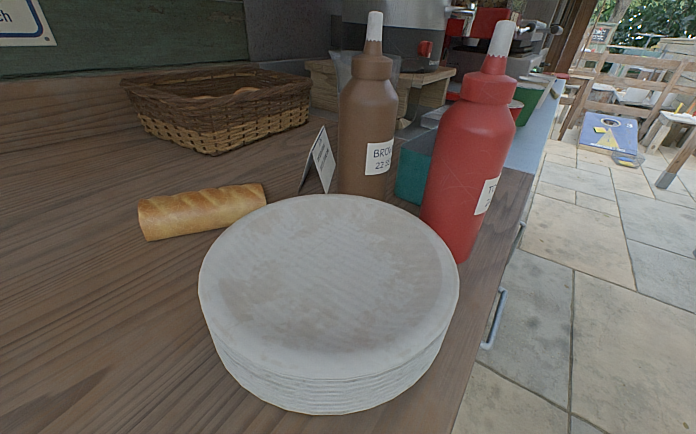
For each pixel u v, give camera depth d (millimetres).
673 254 1872
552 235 1953
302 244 240
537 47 1353
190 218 291
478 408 1033
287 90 529
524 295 1490
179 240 297
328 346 159
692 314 1464
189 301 237
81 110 477
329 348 156
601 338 1309
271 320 178
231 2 657
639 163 3246
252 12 692
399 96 620
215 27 645
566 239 1925
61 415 167
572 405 1064
